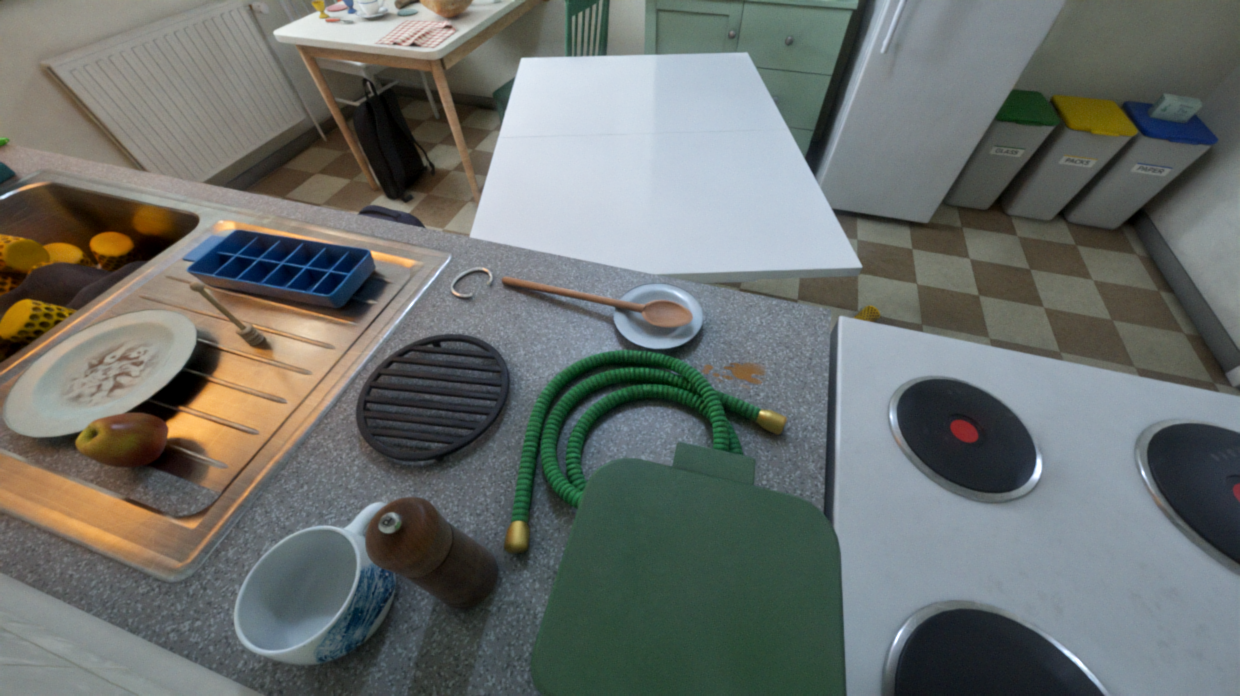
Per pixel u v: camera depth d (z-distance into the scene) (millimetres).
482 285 672
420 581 325
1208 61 1894
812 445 506
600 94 1444
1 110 1632
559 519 458
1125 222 2212
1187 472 472
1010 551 433
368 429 504
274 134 2469
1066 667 370
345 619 348
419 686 374
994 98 1705
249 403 552
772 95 2107
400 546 286
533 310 639
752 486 312
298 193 2436
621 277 680
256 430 528
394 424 527
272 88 2405
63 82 1723
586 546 287
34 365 564
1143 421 519
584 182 1128
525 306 644
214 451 512
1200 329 1768
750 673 245
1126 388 547
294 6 2387
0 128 1639
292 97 2512
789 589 271
